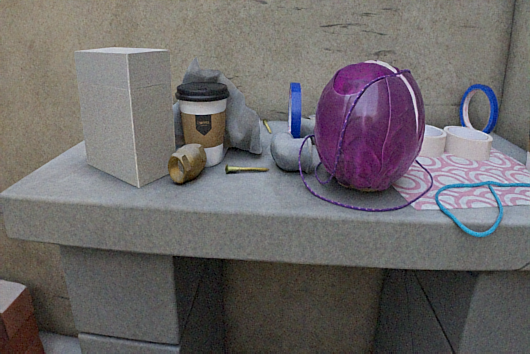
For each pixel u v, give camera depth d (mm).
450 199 438
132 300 502
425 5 711
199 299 652
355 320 956
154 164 466
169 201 418
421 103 421
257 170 507
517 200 436
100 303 508
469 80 749
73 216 421
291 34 749
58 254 961
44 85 816
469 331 481
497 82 745
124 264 484
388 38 737
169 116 477
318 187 466
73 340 1045
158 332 516
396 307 790
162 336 517
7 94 829
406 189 463
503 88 743
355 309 946
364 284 920
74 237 430
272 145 531
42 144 863
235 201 422
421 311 646
